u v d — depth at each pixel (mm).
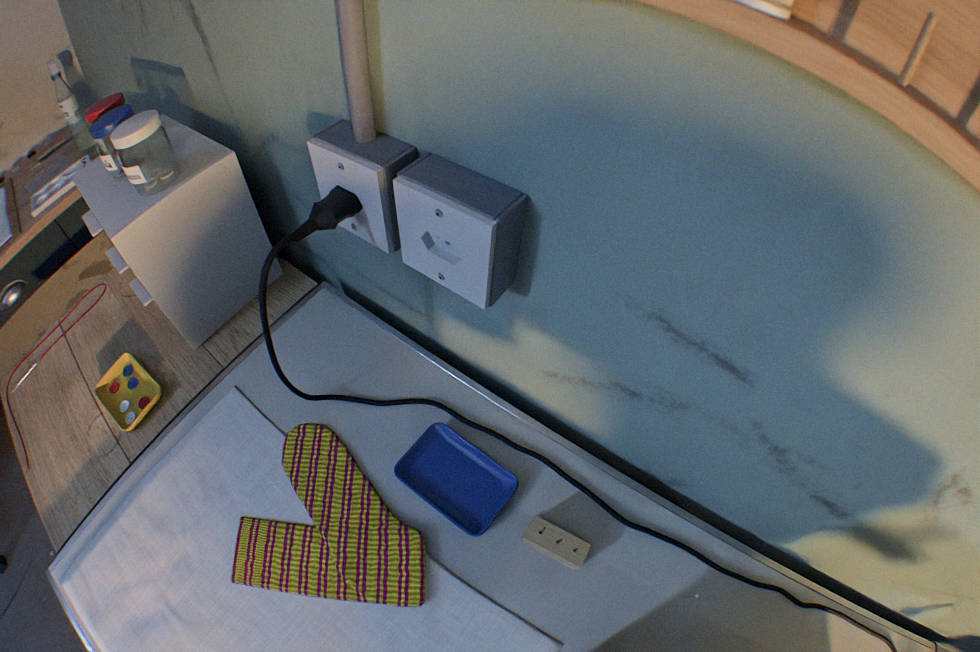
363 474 404
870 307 176
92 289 538
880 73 86
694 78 166
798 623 318
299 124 374
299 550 348
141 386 450
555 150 241
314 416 438
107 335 493
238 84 387
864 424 220
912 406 186
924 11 75
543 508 399
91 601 271
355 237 461
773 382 253
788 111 148
